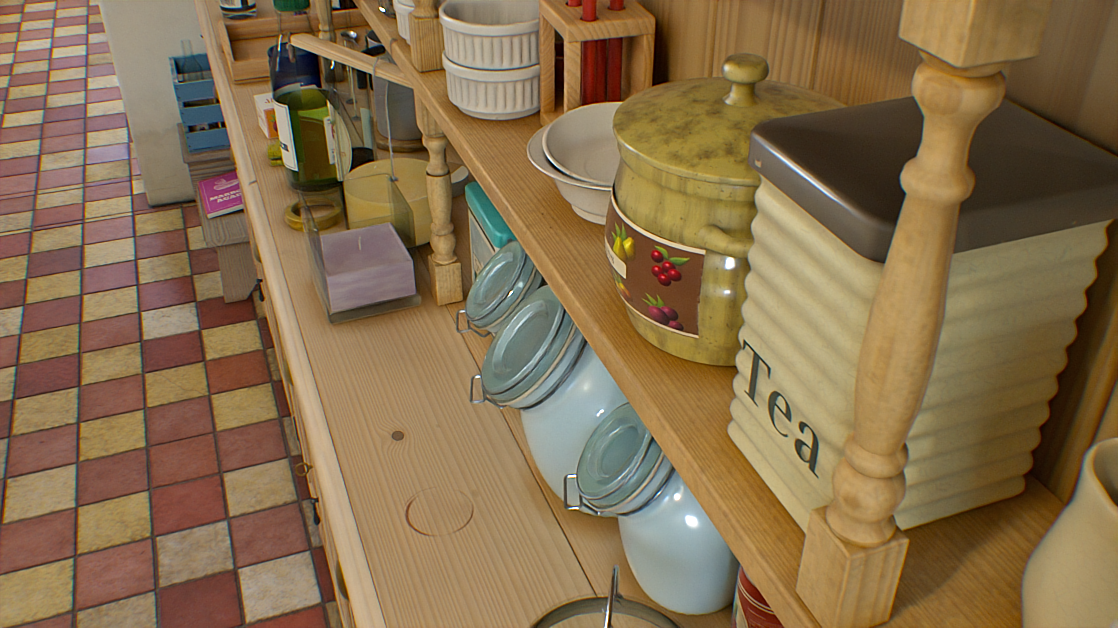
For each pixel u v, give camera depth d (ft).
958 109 1.067
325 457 3.248
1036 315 1.510
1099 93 1.516
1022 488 1.748
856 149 1.469
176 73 9.991
